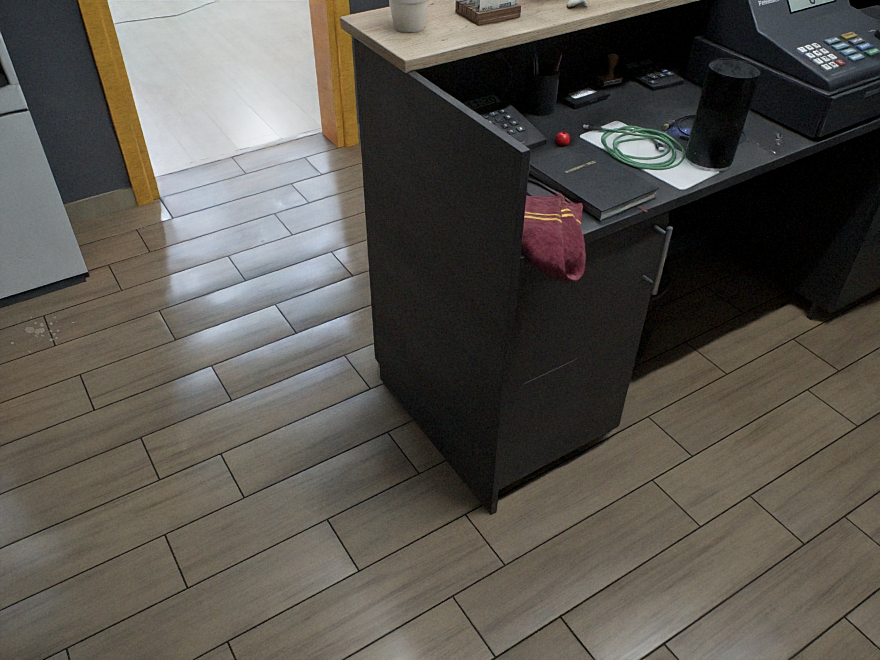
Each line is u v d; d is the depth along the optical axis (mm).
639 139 1707
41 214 2346
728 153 1589
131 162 2789
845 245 2236
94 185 2780
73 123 2620
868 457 2019
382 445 2036
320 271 2604
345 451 2022
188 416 2107
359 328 2387
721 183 1593
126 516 1863
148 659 1600
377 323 2078
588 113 1815
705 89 1541
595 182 1532
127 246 2704
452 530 1841
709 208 2627
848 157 2133
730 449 2035
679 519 1869
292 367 2255
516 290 1425
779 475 1973
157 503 1892
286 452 2016
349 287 2540
